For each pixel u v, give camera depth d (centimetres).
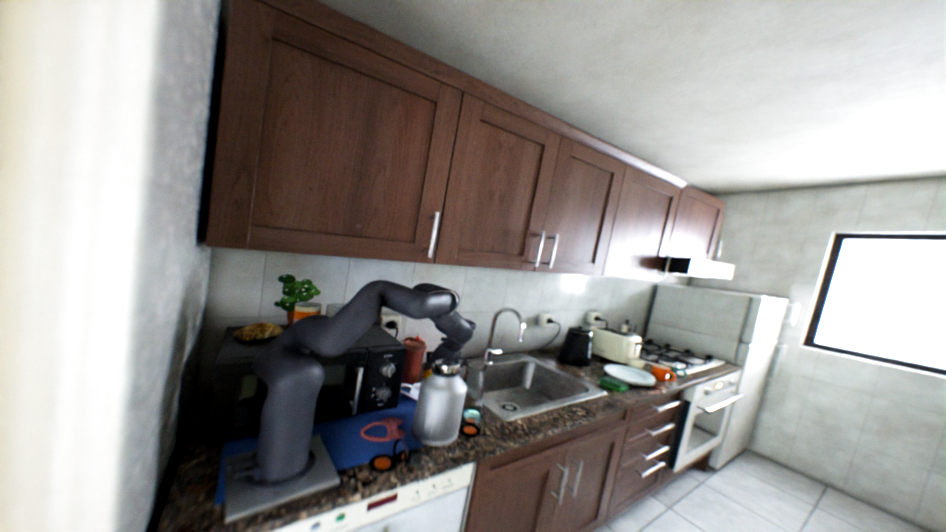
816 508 175.1
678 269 167.0
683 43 94.6
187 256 59.1
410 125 85.6
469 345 151.4
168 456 63.7
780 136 147.2
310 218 76.4
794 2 77.1
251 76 65.2
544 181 114.7
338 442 78.2
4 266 11.9
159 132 35.7
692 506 166.7
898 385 179.3
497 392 147.3
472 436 86.7
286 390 59.0
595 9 85.5
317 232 77.8
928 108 113.9
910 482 173.1
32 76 26.6
